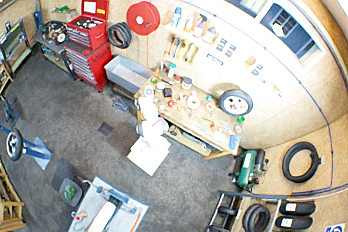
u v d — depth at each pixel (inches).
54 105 74.61
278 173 63.23
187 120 60.79
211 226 62.42
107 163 73.27
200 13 38.06
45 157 59.36
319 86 32.72
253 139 85.34
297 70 35.58
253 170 73.56
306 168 45.16
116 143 79.81
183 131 79.50
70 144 69.74
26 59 74.93
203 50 50.50
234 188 88.56
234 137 63.92
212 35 39.99
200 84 68.53
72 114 77.33
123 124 86.02
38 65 79.55
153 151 54.96
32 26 56.69
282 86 44.93
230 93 51.32
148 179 76.65
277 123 62.32
